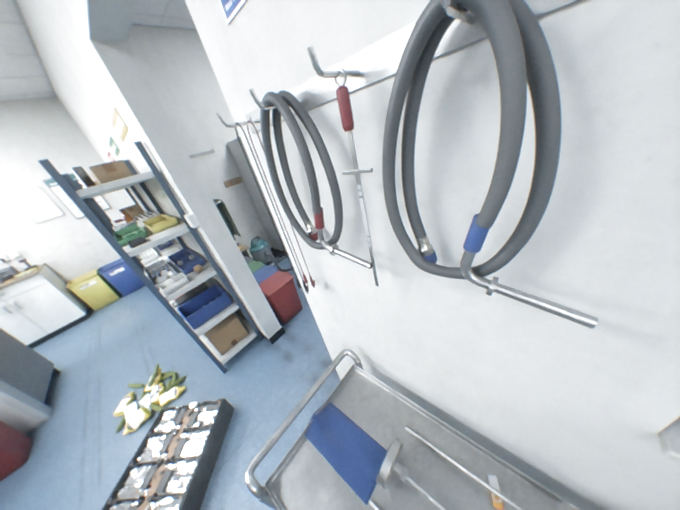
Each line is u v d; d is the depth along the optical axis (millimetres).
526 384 401
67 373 2377
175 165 1263
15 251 3035
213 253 1617
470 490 471
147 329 2737
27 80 2500
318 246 513
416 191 344
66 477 1452
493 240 308
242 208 3314
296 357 1853
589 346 298
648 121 178
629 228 217
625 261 231
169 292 1517
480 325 399
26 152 2970
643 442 317
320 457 584
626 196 207
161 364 2158
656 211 200
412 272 439
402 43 254
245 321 2233
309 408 1476
